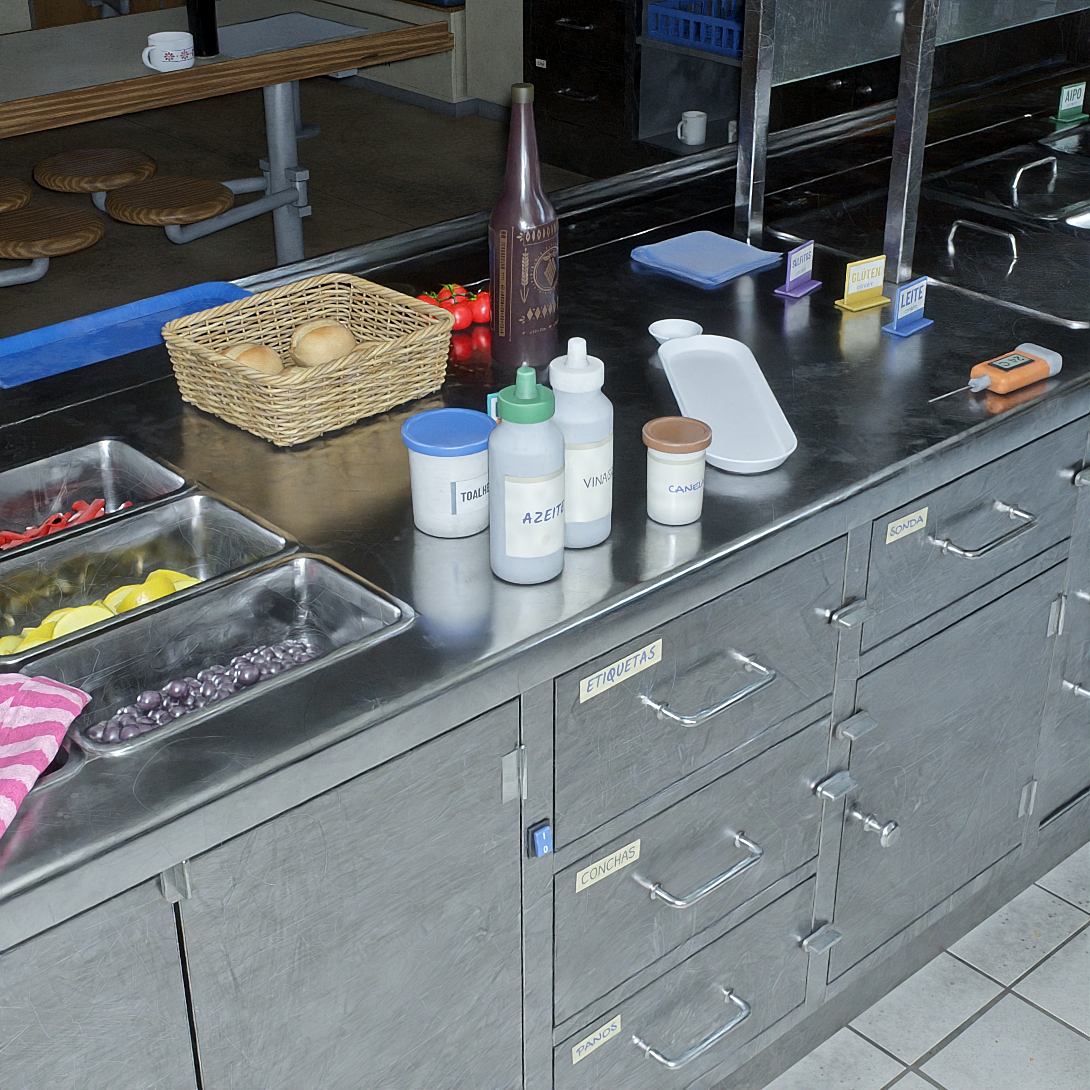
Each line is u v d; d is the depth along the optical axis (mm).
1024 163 2784
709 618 1716
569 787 1659
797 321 2175
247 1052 1482
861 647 1934
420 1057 1650
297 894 1455
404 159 6018
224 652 1603
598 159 5768
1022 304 2214
